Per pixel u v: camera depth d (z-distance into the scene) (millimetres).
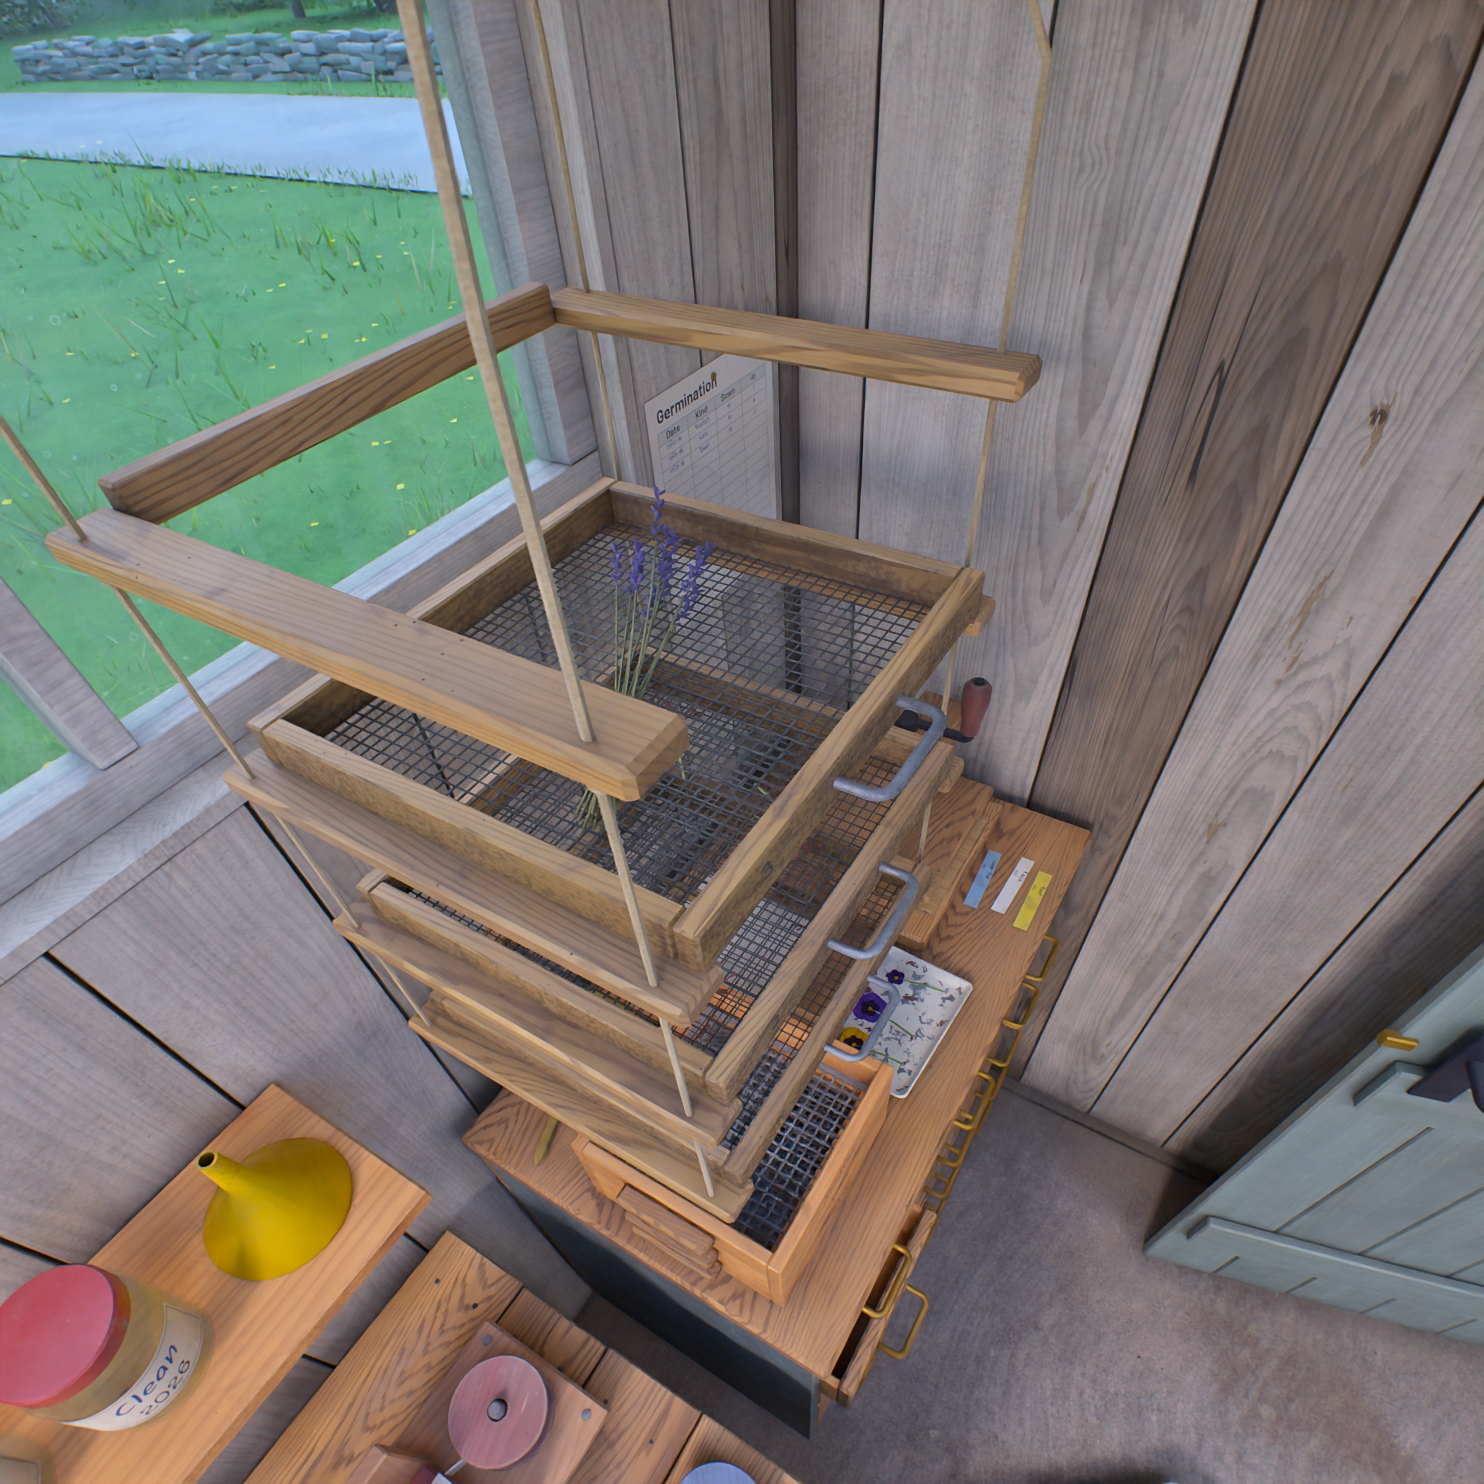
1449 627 832
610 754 261
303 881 680
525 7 581
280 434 433
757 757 1327
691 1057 488
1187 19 642
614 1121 653
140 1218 644
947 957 1082
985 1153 1770
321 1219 621
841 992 683
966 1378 1507
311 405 441
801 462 1082
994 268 823
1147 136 700
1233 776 1070
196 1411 557
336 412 454
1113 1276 1603
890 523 1076
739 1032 497
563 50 588
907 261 858
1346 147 645
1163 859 1222
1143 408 849
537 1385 811
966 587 522
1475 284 660
